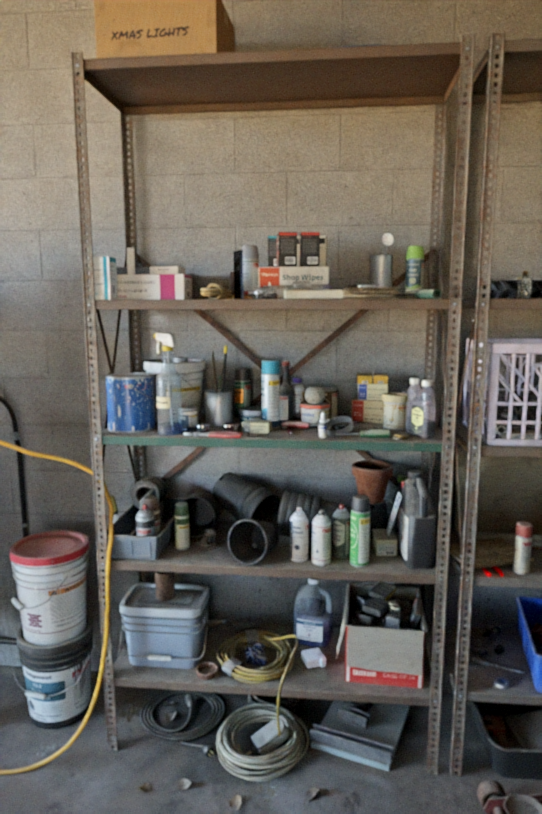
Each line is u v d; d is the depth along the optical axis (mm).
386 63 1900
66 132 2378
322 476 2508
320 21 2217
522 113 2199
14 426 2548
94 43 2311
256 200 2348
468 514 1982
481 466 2408
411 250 2225
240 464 2534
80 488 2626
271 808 2006
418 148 2255
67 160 2396
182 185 2367
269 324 2423
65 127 2376
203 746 2252
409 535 2066
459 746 2124
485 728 2185
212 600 2652
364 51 1783
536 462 2386
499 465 2401
